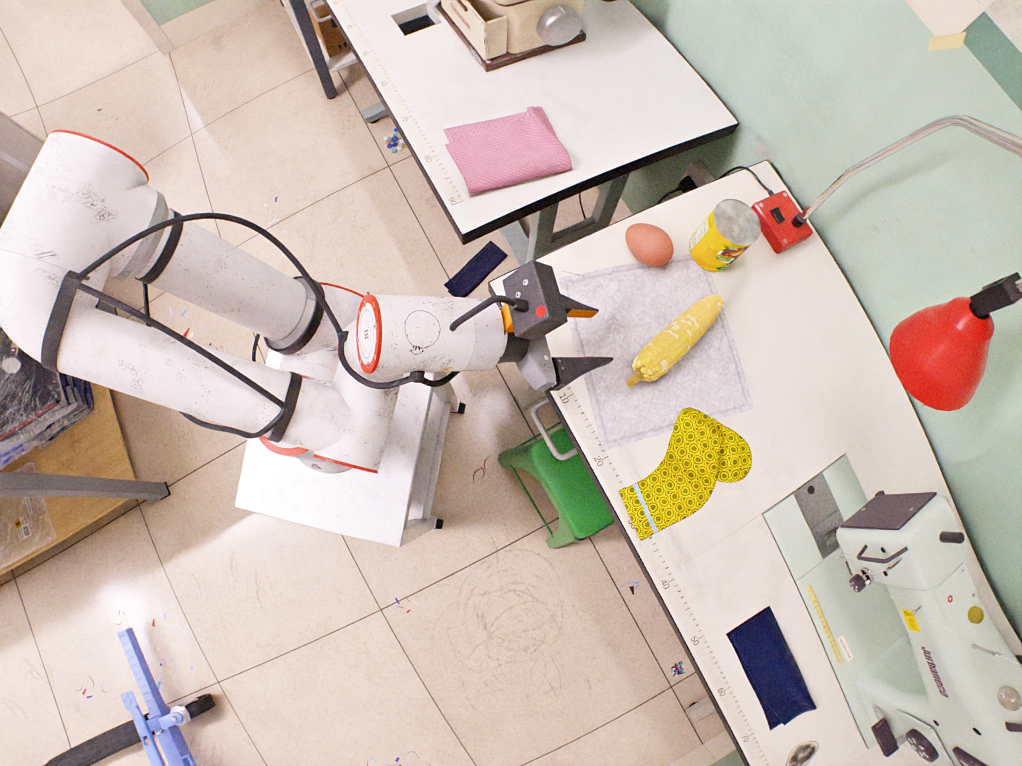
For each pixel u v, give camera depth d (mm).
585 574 1474
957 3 459
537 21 806
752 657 723
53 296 416
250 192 1641
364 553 1461
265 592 1426
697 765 1296
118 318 479
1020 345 565
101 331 454
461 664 1416
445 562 1466
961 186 547
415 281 1602
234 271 620
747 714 709
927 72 514
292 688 1378
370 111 1653
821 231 864
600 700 1410
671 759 1379
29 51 1741
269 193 1642
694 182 1114
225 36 1777
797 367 806
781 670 715
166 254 533
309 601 1428
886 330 819
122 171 454
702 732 1396
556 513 1501
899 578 541
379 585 1447
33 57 1737
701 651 726
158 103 1710
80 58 1745
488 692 1404
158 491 1396
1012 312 558
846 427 793
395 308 525
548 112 870
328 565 1450
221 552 1439
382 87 870
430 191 1657
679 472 769
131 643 1291
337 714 1371
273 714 1358
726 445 777
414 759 1356
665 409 784
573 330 799
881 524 569
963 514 784
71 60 1742
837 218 808
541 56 894
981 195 528
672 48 914
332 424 585
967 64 475
